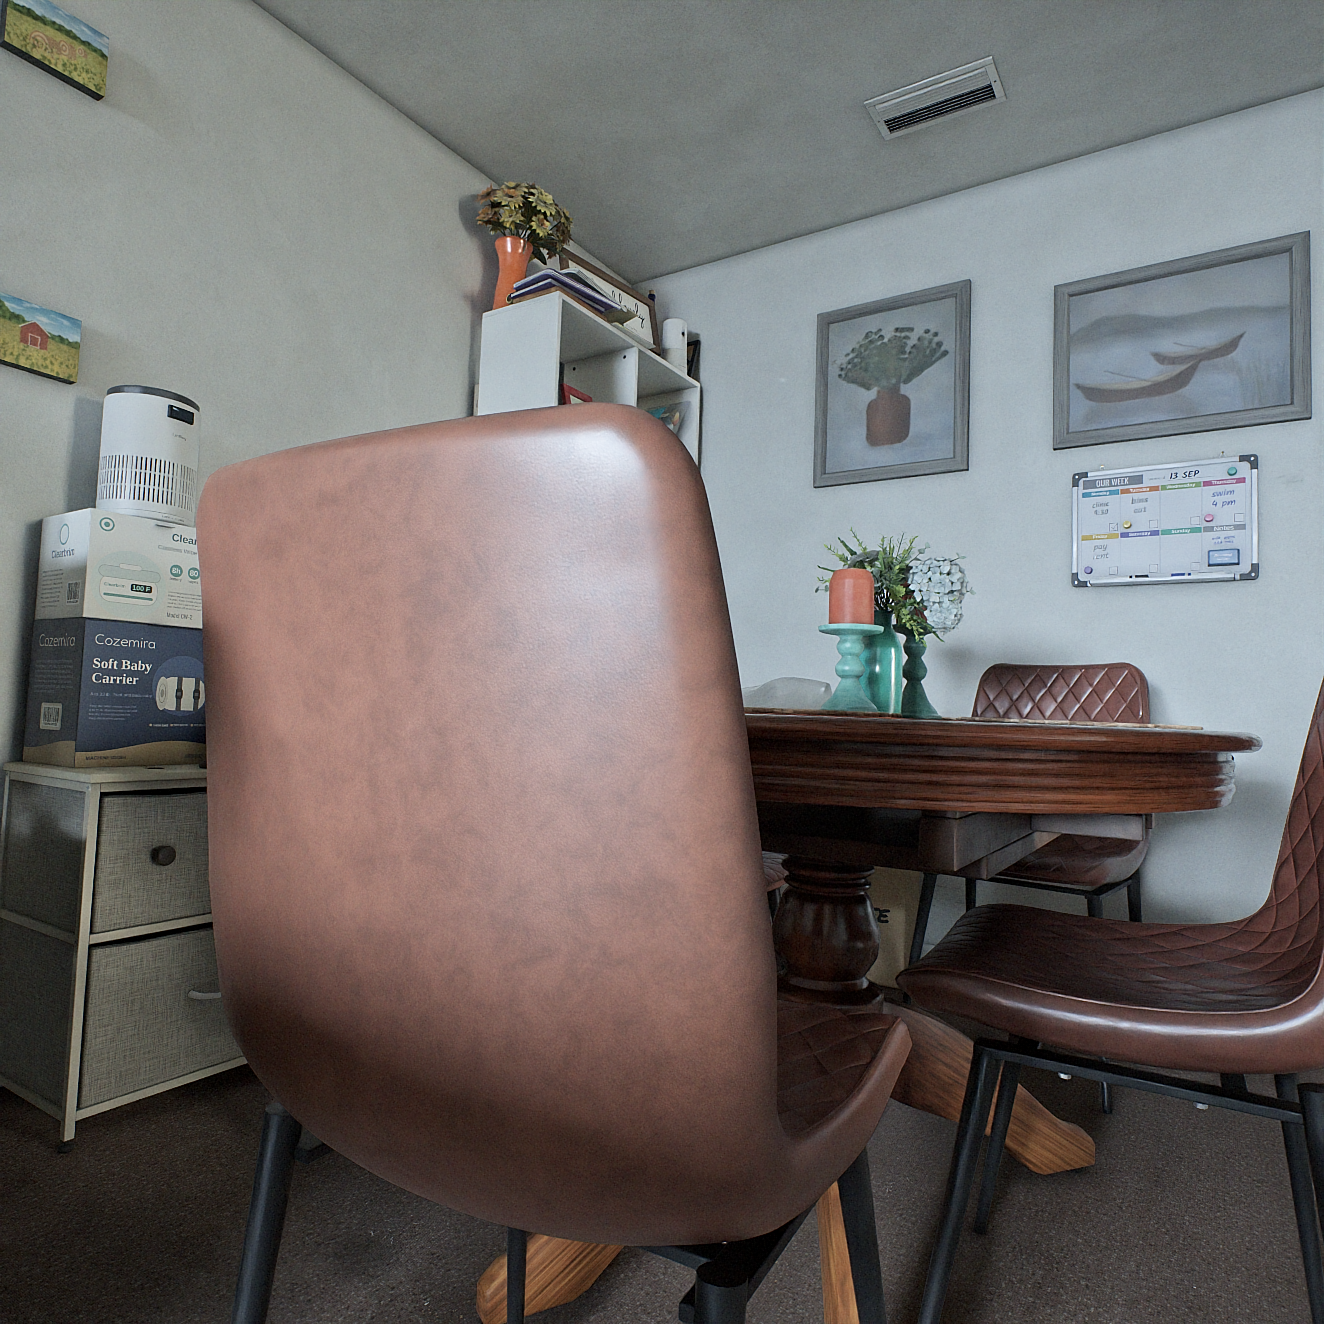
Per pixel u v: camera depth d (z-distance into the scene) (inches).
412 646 19.53
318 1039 21.21
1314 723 44.42
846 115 95.71
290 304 86.22
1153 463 94.89
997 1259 48.75
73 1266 45.32
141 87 74.44
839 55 87.08
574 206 114.93
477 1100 19.03
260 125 83.60
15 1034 61.60
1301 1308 45.53
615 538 17.63
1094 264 99.55
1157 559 93.72
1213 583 91.09
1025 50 85.56
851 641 56.45
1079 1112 67.73
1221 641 90.35
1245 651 89.16
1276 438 89.01
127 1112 62.15
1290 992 37.25
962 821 37.72
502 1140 18.98
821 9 81.51
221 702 24.06
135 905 60.08
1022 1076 74.27
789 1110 23.80
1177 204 95.40
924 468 107.64
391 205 96.70
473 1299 43.91
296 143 86.84
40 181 68.07
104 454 67.35
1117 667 85.51
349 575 20.37
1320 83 88.48
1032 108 93.57
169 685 67.60
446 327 103.46
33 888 61.68
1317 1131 31.07
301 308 87.24
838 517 114.29
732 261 125.95
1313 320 88.03
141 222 74.40
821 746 36.34
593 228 120.03
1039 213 103.23
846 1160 23.43
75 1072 56.96
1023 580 101.30
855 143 100.31
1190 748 36.95
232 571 23.11
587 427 17.61
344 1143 22.00
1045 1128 57.26
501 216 105.59
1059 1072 35.72
